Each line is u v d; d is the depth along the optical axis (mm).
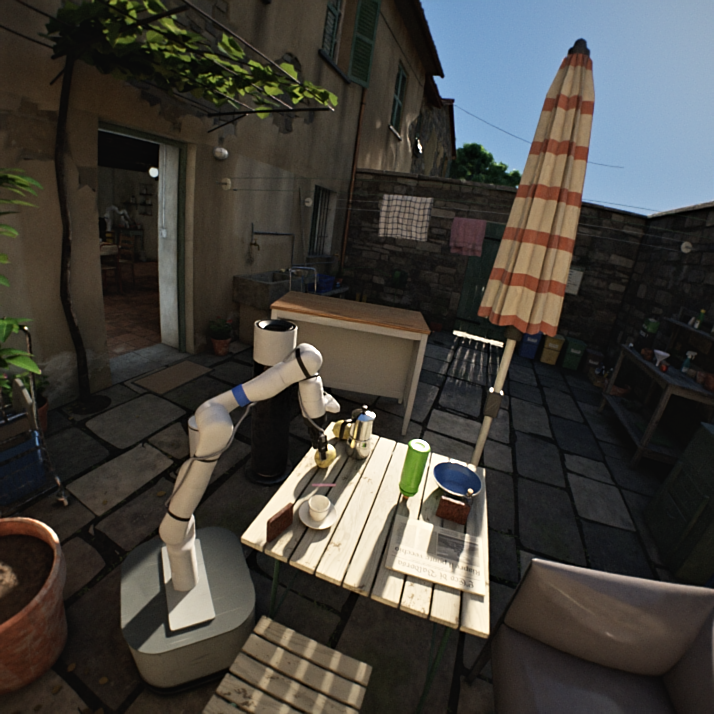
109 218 8944
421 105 9874
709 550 1631
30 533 1062
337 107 5064
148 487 1877
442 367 4560
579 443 3162
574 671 845
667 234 4049
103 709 885
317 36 4068
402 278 6269
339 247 6552
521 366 5146
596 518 2192
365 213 6416
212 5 2607
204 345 3818
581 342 5346
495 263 1346
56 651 958
